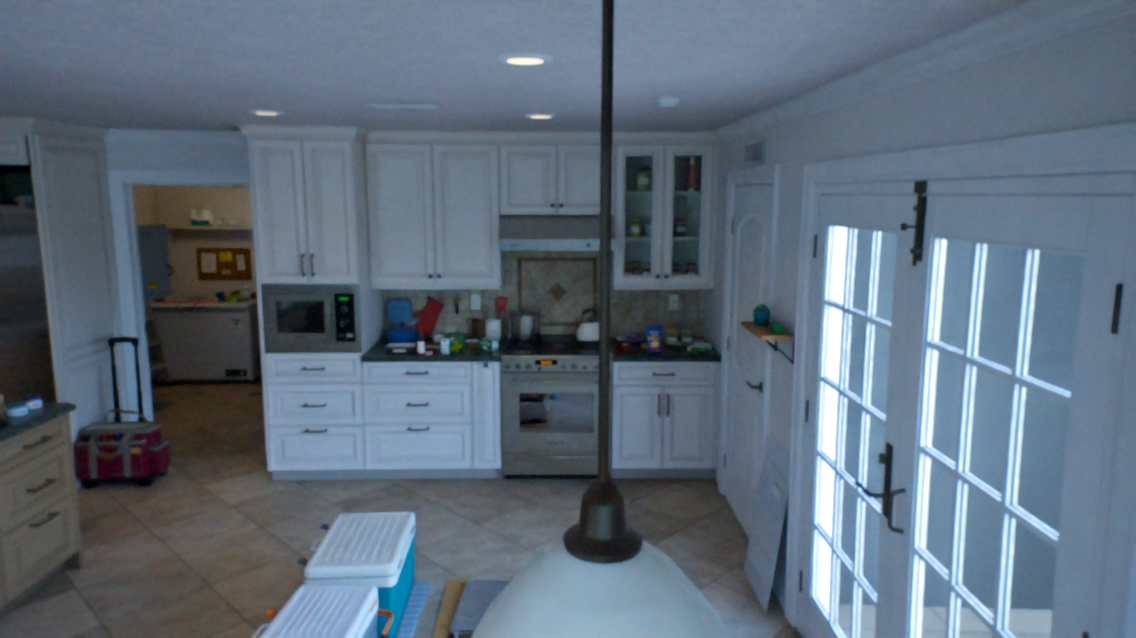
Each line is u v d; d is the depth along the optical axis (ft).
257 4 5.584
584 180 16.884
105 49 7.561
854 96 9.080
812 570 10.805
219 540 14.355
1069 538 5.420
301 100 11.393
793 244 11.465
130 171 17.921
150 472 16.953
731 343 15.548
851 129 9.255
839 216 9.647
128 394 18.702
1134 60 4.829
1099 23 5.102
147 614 11.957
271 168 15.944
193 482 17.180
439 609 11.920
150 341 25.027
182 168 17.977
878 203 8.492
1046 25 5.566
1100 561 5.115
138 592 12.601
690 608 2.072
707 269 17.190
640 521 14.999
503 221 16.882
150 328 25.213
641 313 18.464
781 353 12.072
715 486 16.784
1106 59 5.063
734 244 15.294
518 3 5.424
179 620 11.770
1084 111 5.252
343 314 16.392
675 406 16.740
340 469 16.913
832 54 7.533
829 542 10.136
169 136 17.795
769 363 12.645
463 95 10.546
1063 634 5.508
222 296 25.480
